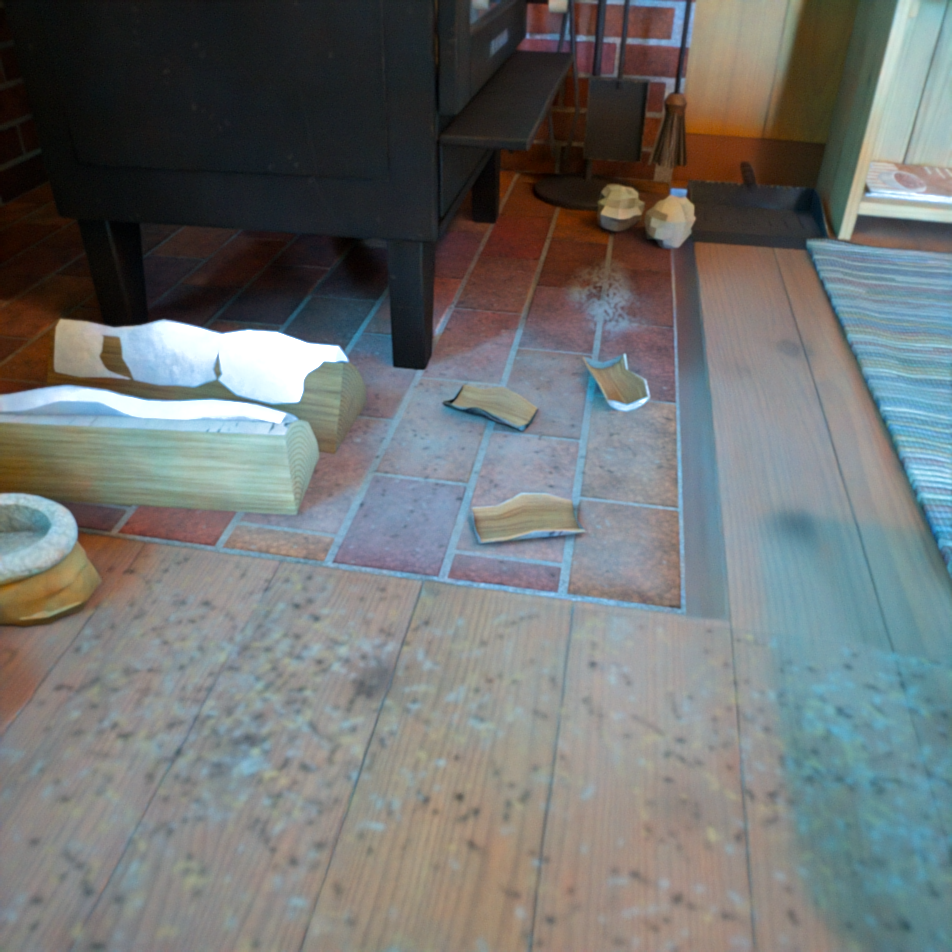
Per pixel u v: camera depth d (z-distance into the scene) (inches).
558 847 21.49
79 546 28.25
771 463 35.85
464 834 21.74
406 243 37.80
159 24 33.44
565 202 61.95
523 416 37.81
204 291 49.05
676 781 23.11
